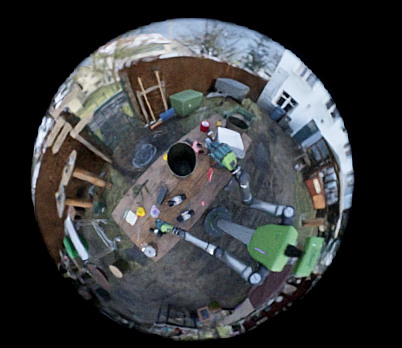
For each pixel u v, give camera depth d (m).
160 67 0.850
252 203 0.600
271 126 2.566
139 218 0.725
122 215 0.710
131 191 0.785
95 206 1.130
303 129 1.801
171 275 1.102
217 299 0.848
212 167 0.913
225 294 0.913
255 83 2.111
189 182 0.854
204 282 1.077
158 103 1.932
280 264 0.179
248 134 2.140
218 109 2.353
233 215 1.526
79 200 0.849
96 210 1.128
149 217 0.738
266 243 0.334
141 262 1.124
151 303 0.640
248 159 1.885
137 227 0.698
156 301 0.714
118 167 1.605
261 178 1.784
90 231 1.080
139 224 0.709
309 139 1.723
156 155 1.734
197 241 0.580
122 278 0.849
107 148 1.431
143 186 0.797
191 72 1.405
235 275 1.128
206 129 0.984
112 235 1.199
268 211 0.460
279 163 2.003
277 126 2.713
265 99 2.477
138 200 0.770
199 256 1.278
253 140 2.095
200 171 0.891
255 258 0.332
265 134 2.287
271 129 2.483
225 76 2.234
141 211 0.708
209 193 0.840
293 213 0.294
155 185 0.823
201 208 0.798
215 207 1.548
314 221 0.922
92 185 1.412
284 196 1.718
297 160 2.274
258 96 2.826
